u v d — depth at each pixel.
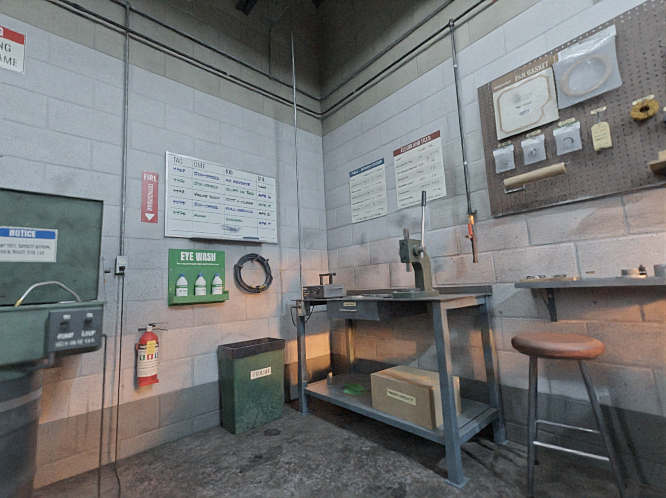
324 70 3.323
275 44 3.035
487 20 2.057
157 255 2.114
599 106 1.587
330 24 3.282
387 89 2.660
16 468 1.226
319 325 2.959
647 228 1.462
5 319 1.164
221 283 2.298
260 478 1.583
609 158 1.548
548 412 1.711
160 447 1.966
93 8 2.059
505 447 1.769
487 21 2.057
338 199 3.062
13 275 1.565
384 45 2.709
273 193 2.783
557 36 1.764
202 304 2.268
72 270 1.709
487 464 1.614
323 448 1.841
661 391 1.410
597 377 1.568
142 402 1.958
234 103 2.656
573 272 1.654
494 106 1.936
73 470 1.721
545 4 1.817
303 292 2.461
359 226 2.830
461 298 1.711
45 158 1.802
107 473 1.716
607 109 1.564
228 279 2.421
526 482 1.465
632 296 1.488
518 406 1.818
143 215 2.085
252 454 1.817
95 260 1.771
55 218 1.653
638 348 1.467
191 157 2.333
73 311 1.239
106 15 2.103
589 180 1.599
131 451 1.894
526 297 1.809
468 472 1.553
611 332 1.536
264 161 2.779
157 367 1.954
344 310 1.992
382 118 2.685
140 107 2.163
